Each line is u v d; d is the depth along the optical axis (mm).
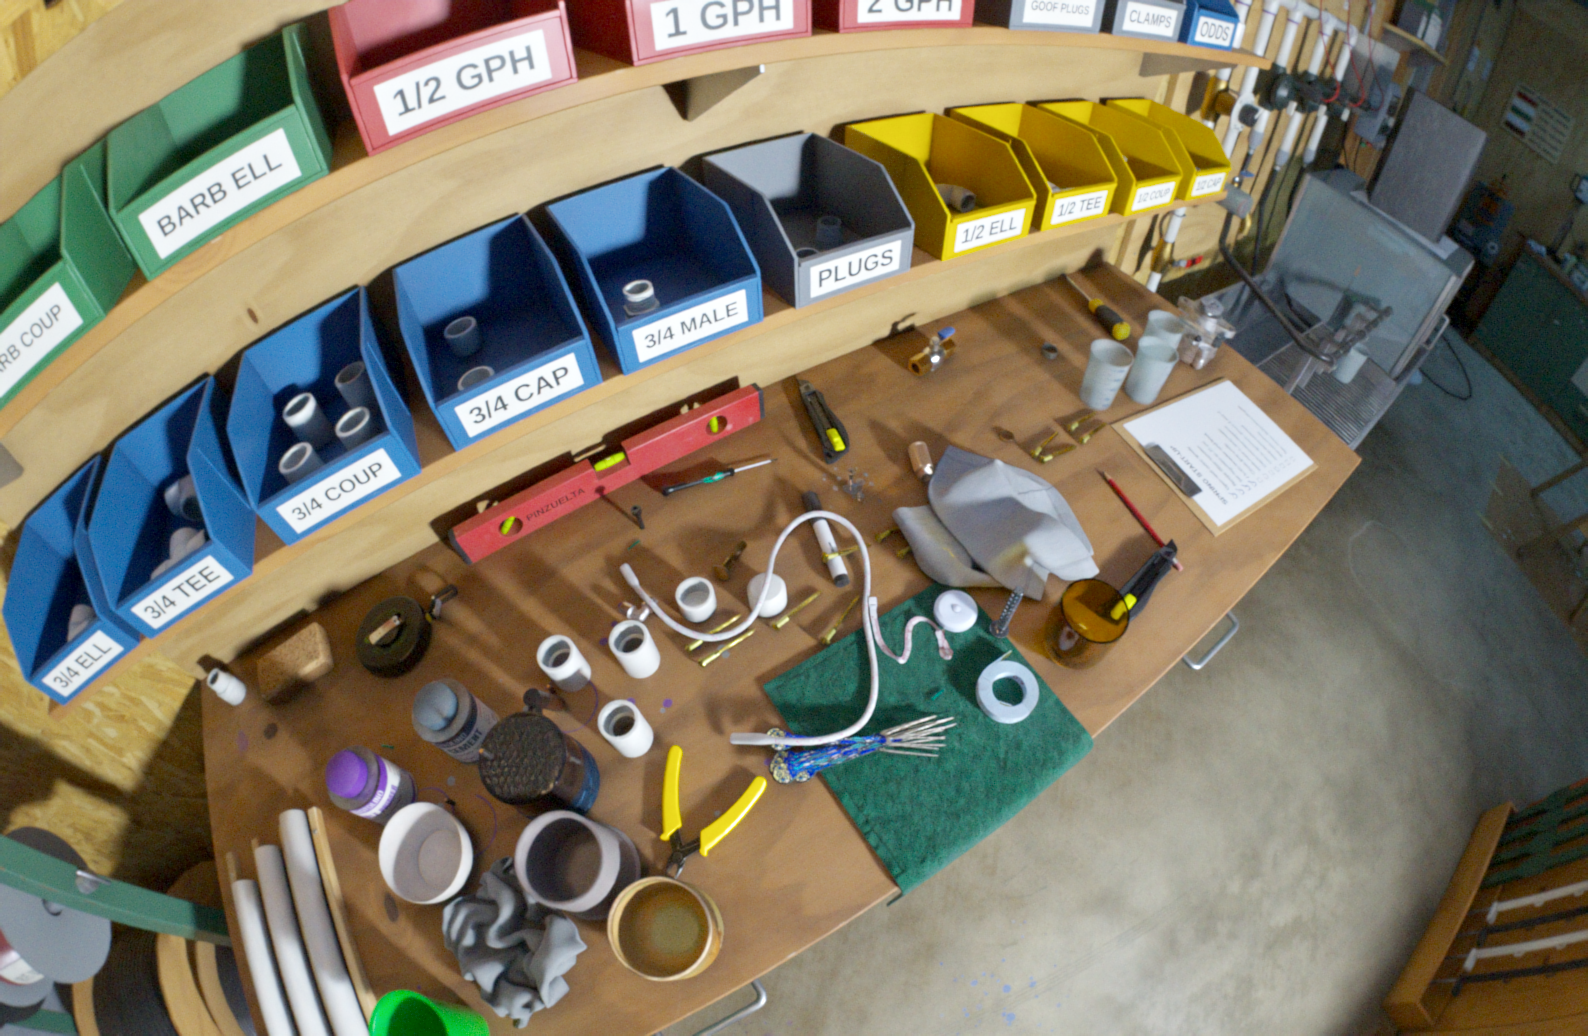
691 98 517
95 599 310
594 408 762
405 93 260
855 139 634
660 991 470
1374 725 1456
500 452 721
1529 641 1567
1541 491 1964
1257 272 1723
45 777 475
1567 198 1891
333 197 280
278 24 267
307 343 462
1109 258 1189
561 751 501
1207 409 896
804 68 569
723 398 820
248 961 404
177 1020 475
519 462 749
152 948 565
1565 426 2347
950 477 801
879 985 1178
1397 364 1135
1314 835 1294
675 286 594
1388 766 1376
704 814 568
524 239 538
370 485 434
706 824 562
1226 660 1611
